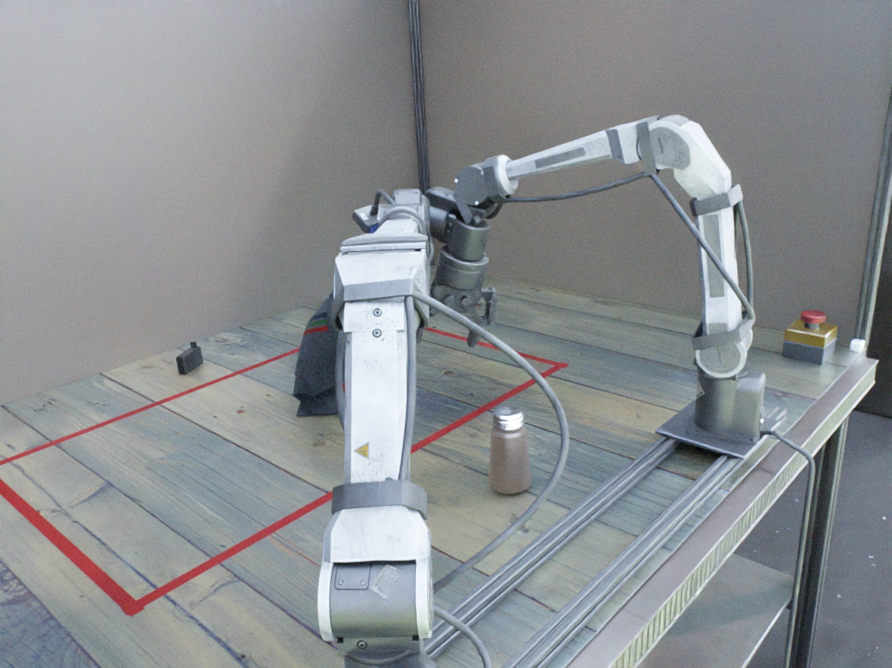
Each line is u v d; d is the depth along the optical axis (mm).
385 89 1834
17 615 803
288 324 1657
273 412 1239
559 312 1638
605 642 725
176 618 785
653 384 1264
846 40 1252
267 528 928
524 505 946
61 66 1287
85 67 1316
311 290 1787
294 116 1655
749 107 1386
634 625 745
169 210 1483
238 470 1066
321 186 1748
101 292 1415
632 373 1312
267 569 853
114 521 961
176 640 754
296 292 1755
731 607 1518
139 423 1227
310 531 918
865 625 1785
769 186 1403
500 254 1894
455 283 1134
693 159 920
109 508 991
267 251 1673
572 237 1733
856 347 1345
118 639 760
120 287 1440
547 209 1757
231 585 830
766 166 1397
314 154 1715
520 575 807
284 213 1686
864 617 1810
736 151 1425
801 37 1295
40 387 1367
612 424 1138
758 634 1446
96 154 1358
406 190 1021
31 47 1248
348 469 591
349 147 1787
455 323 1606
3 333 1303
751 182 1423
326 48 1682
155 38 1396
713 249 959
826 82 1290
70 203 1342
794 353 1329
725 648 1417
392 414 600
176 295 1530
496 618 760
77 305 1387
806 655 1584
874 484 2339
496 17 1697
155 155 1440
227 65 1513
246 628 765
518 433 948
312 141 1704
